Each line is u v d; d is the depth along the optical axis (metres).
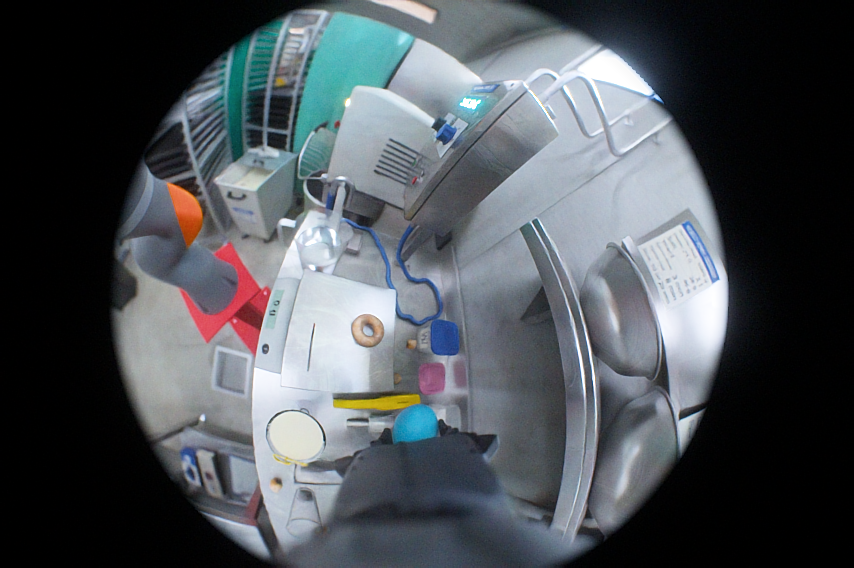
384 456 0.082
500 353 0.461
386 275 0.617
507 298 0.485
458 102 0.236
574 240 0.310
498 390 0.425
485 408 0.440
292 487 0.176
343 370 0.344
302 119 0.604
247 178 0.680
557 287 0.154
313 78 0.359
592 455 0.058
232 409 0.520
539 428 0.274
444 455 0.074
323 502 0.191
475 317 0.589
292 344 0.300
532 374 0.351
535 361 0.356
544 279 0.171
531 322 0.393
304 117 0.596
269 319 0.316
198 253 0.220
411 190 0.349
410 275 0.659
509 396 0.387
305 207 0.772
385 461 0.074
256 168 0.723
